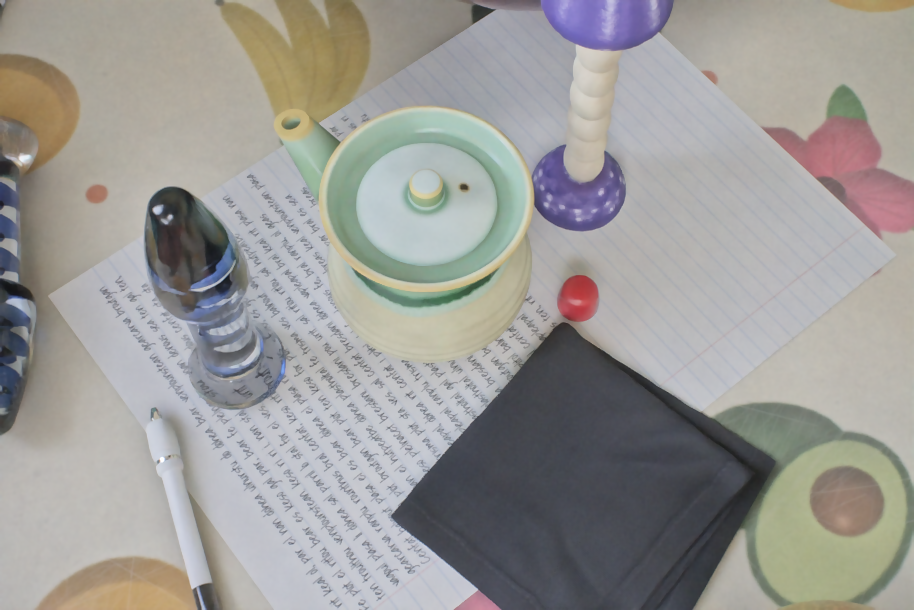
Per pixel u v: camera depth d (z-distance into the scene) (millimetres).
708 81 569
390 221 442
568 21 414
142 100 564
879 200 542
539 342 511
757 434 494
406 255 439
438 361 483
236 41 578
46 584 467
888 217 538
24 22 583
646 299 520
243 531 476
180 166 548
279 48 577
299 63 573
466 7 587
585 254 529
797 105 564
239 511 480
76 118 559
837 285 523
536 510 476
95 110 561
